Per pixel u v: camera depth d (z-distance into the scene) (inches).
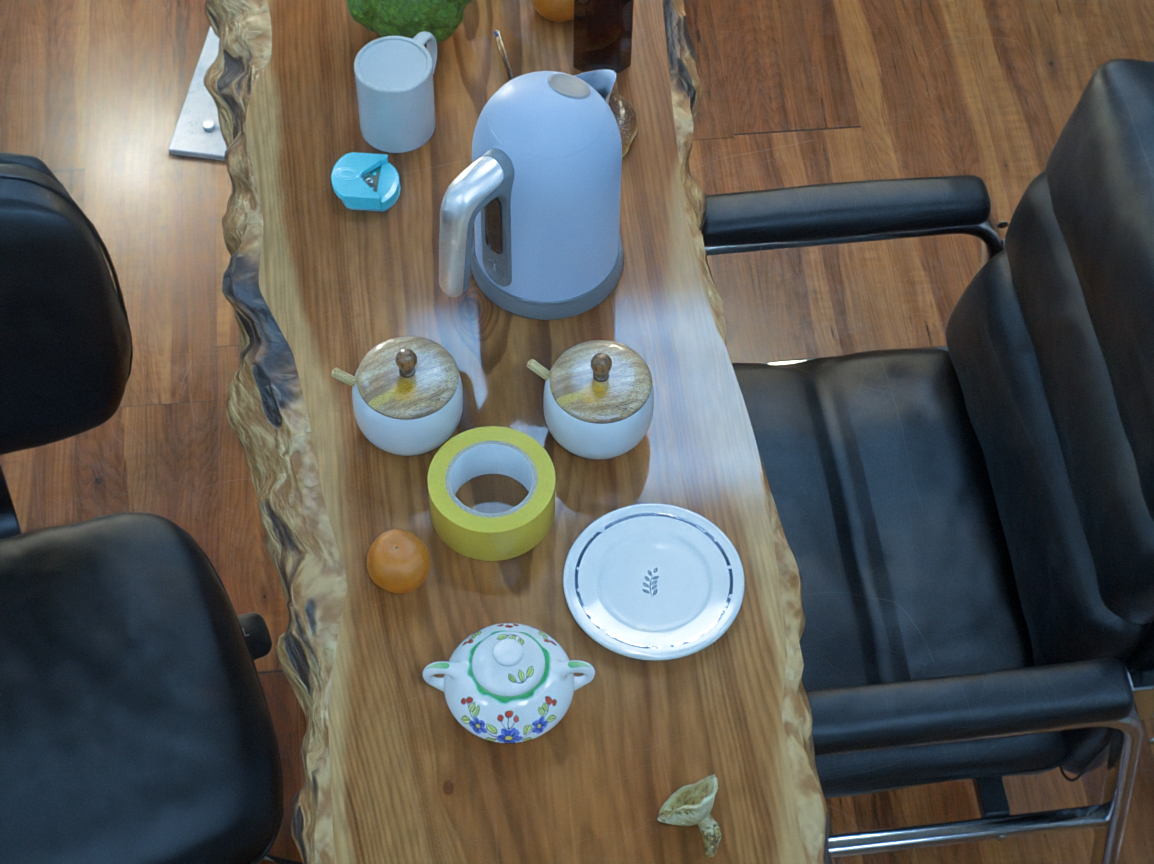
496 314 91.37
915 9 142.98
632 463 87.40
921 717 84.72
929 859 110.64
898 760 94.15
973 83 139.47
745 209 98.44
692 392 89.30
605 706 81.52
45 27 141.49
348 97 97.89
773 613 83.73
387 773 79.96
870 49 140.99
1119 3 143.49
